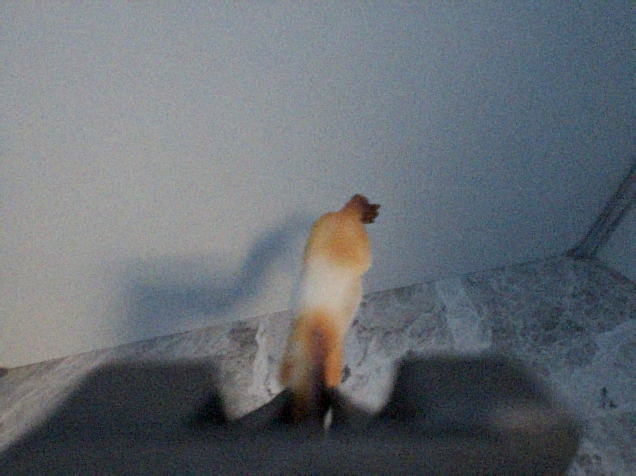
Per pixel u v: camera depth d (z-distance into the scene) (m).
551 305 0.458
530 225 0.472
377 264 0.492
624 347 0.388
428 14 0.264
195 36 0.254
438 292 0.520
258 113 0.303
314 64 0.279
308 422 0.115
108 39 0.249
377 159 0.357
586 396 0.351
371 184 0.380
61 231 0.372
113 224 0.374
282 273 0.478
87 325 0.508
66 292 0.447
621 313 0.427
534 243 0.505
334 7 0.252
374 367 0.428
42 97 0.272
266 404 0.093
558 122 0.353
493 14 0.270
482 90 0.316
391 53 0.281
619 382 0.357
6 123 0.283
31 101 0.273
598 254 0.513
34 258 0.396
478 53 0.291
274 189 0.368
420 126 0.335
